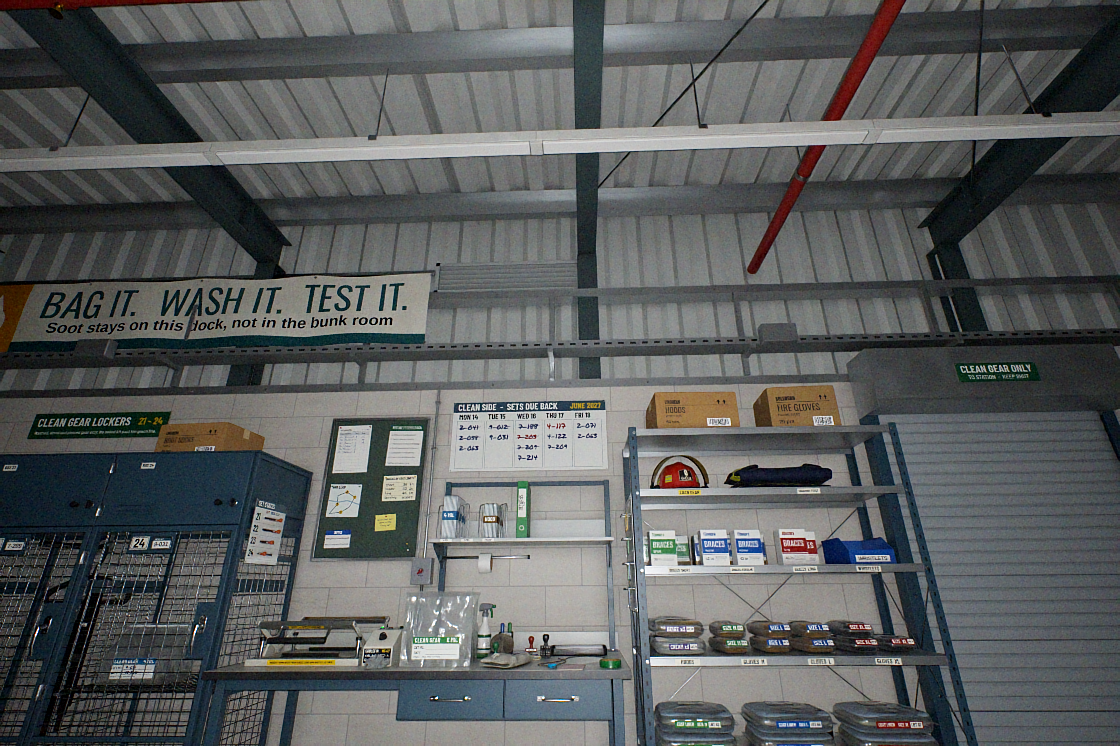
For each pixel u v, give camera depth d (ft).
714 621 9.156
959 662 8.621
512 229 13.179
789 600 9.239
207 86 9.735
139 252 13.319
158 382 11.917
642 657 7.537
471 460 10.364
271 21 8.641
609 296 11.803
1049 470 9.830
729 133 7.826
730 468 10.153
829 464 10.114
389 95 9.941
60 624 7.716
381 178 11.943
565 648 8.322
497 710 6.781
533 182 12.097
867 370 10.072
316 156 8.101
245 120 10.470
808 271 12.286
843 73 9.585
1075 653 8.620
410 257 12.947
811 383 10.751
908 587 8.976
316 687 7.000
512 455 10.373
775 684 8.765
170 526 8.201
